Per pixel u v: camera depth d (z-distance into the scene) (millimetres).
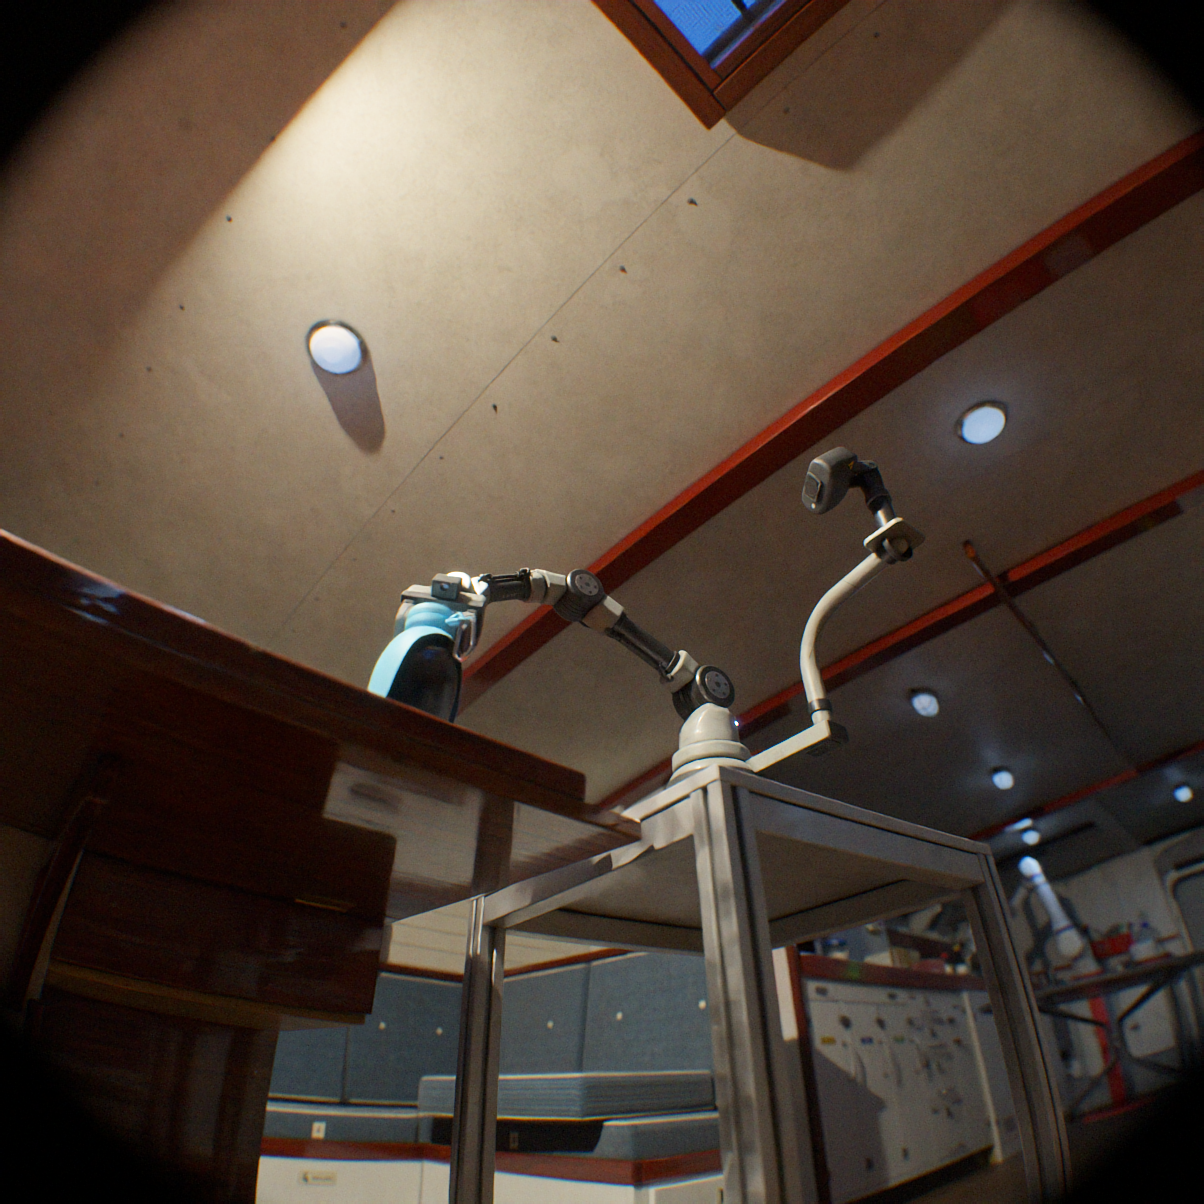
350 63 1133
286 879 716
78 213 1256
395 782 504
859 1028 2507
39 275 1334
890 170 1325
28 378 1508
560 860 663
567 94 1208
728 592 2373
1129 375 1710
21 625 339
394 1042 2205
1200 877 4975
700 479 1963
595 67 1172
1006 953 726
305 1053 1975
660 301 1553
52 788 524
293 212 1334
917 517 2144
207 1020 877
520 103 1216
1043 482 2035
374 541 2043
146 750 461
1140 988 4383
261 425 1710
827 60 1162
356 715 470
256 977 721
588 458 1888
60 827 548
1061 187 1327
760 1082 439
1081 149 1256
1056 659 2727
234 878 718
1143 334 1606
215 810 552
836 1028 2400
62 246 1300
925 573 2363
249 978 715
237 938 728
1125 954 5072
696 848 575
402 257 1433
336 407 1699
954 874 746
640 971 1991
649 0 1061
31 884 598
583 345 1629
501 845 623
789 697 2838
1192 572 2403
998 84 1173
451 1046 2343
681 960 1907
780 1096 442
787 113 1240
